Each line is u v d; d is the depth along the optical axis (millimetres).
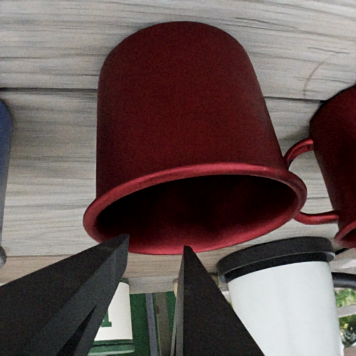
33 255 413
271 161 122
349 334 10946
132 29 152
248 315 468
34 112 191
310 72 189
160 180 107
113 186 120
